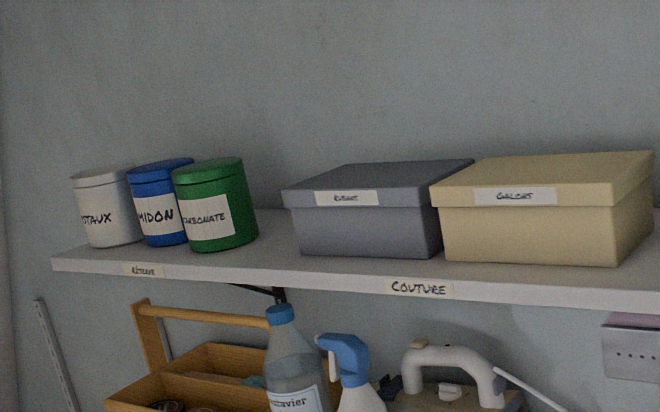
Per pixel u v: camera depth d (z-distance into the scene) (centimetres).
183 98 125.1
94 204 112.3
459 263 80.9
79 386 175.4
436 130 101.2
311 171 115.5
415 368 106.8
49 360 178.8
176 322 147.0
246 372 135.6
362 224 86.9
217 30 116.1
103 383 169.3
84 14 131.2
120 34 128.0
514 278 73.9
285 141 116.3
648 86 84.6
